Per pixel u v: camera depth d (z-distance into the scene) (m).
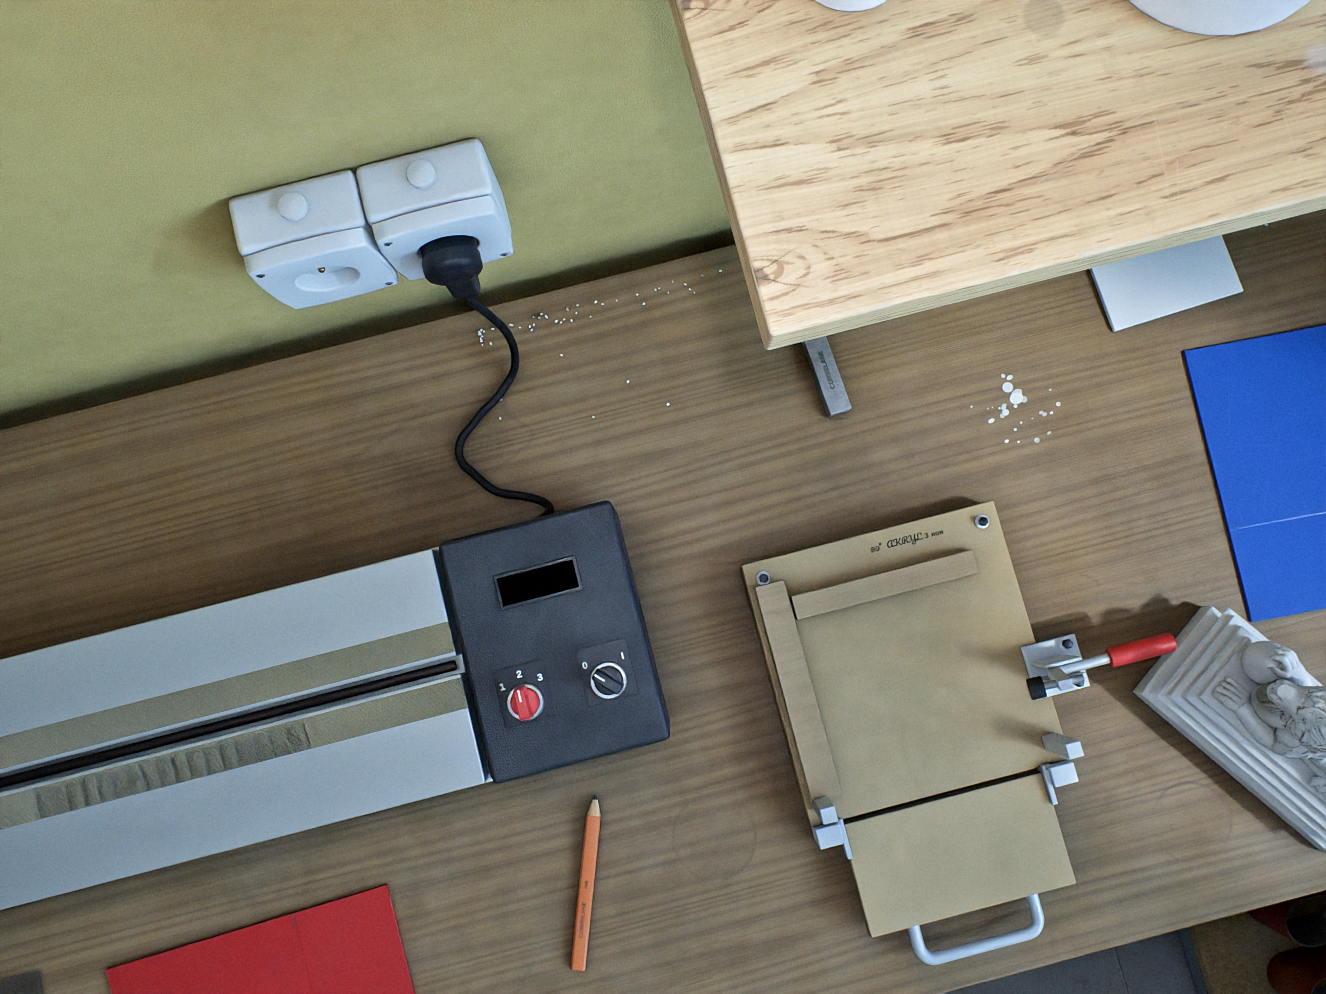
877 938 0.813
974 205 0.323
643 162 0.720
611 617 0.756
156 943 0.818
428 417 0.866
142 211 0.610
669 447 0.861
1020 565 0.846
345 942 0.814
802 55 0.329
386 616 0.762
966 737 0.807
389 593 0.764
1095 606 0.842
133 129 0.526
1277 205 0.322
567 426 0.864
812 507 0.854
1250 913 1.454
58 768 0.760
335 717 0.753
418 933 0.817
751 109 0.327
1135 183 0.323
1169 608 0.841
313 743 0.751
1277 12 0.314
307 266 0.625
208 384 0.871
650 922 0.816
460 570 0.761
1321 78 0.326
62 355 0.796
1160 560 0.846
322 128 0.570
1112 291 0.868
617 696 0.743
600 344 0.872
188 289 0.735
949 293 0.323
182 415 0.868
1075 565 0.846
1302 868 0.816
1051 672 0.763
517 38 0.533
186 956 0.813
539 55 0.554
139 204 0.601
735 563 0.849
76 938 0.819
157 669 0.759
